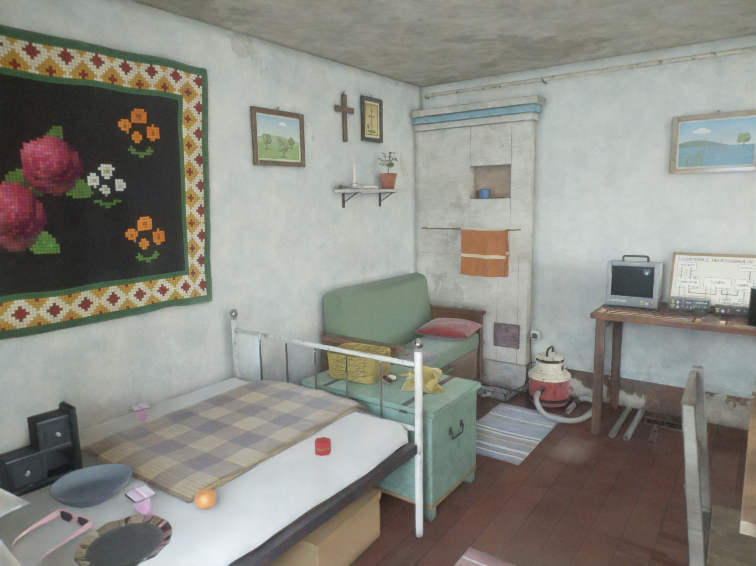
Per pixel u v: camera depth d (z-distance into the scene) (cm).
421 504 227.3
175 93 250.5
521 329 392.8
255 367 306.3
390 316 378.4
